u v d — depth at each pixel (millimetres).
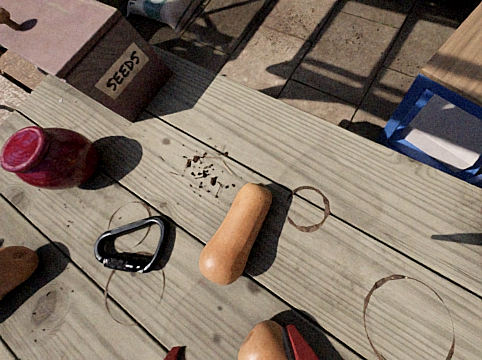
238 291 291
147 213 342
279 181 331
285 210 316
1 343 310
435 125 846
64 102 439
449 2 1336
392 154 322
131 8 1586
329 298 275
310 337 265
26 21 322
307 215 310
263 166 342
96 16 305
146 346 285
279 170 336
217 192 334
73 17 311
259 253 303
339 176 322
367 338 258
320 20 1420
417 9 1347
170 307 296
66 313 311
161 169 363
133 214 345
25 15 327
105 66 323
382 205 302
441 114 857
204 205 334
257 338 229
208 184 344
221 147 357
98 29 297
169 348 281
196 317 288
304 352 72
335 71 1284
